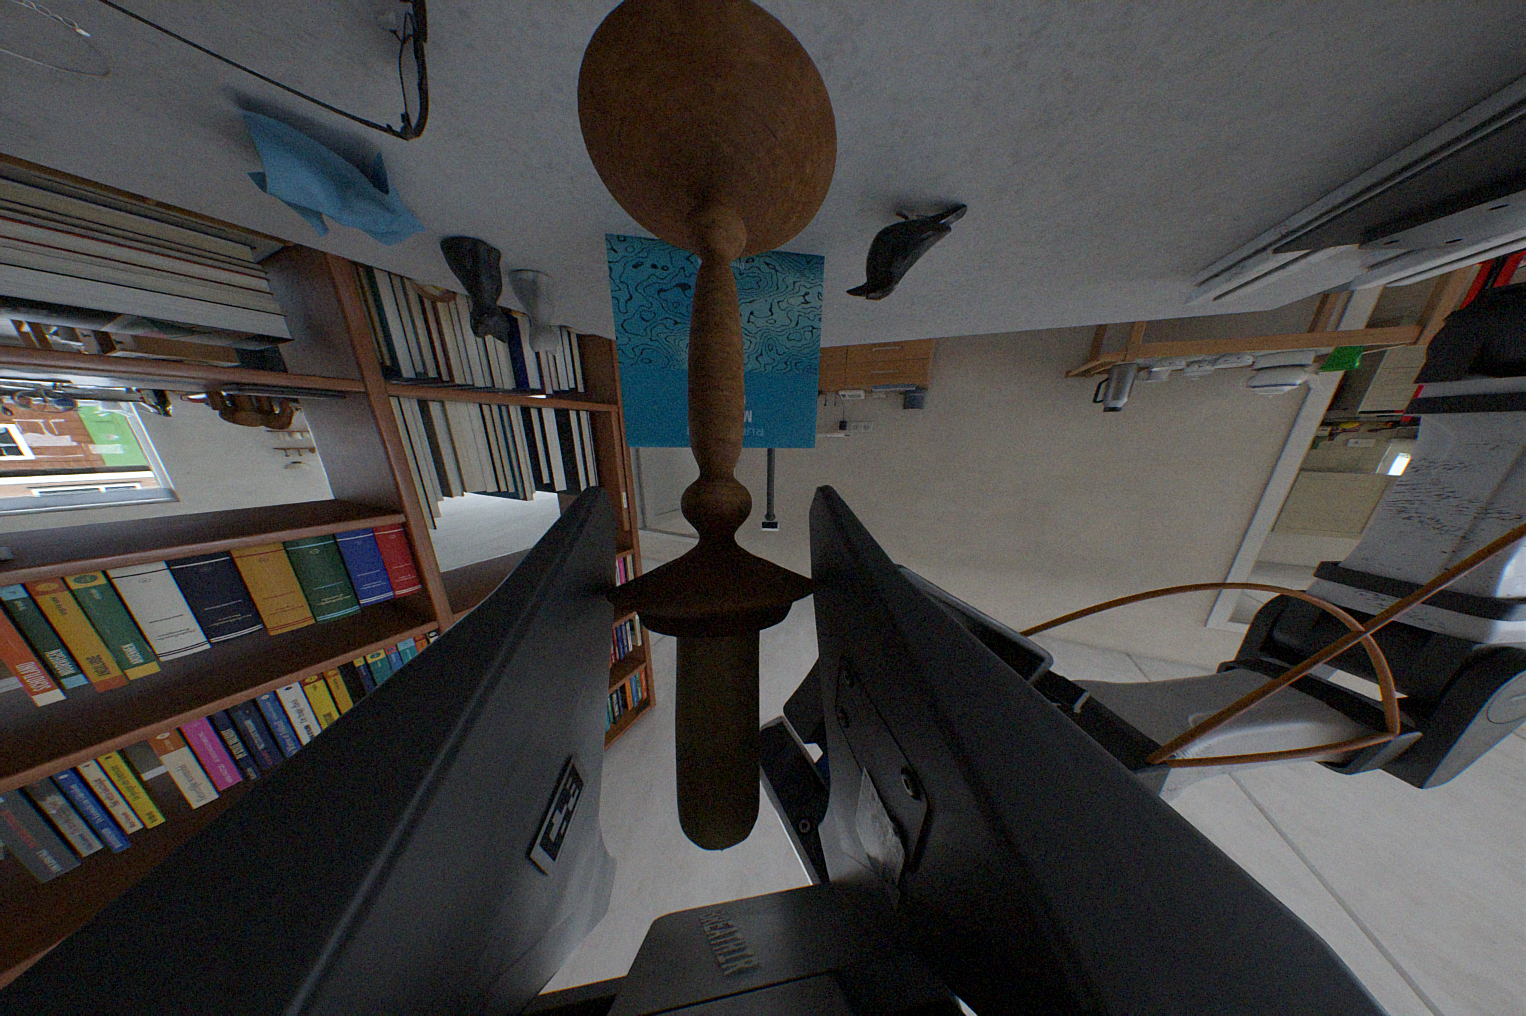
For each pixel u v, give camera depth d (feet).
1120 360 4.314
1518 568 0.647
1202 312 1.696
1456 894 3.018
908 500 7.214
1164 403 5.320
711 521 0.224
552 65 0.589
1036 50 0.557
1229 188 0.858
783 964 0.172
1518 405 0.623
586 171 0.828
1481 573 0.655
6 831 1.385
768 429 1.344
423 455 2.525
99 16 0.527
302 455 17.286
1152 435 5.467
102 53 0.579
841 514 0.209
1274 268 1.076
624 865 3.149
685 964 0.185
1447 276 3.285
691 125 0.233
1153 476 5.587
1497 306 0.650
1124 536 5.935
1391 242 0.833
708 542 0.228
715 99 0.223
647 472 10.532
